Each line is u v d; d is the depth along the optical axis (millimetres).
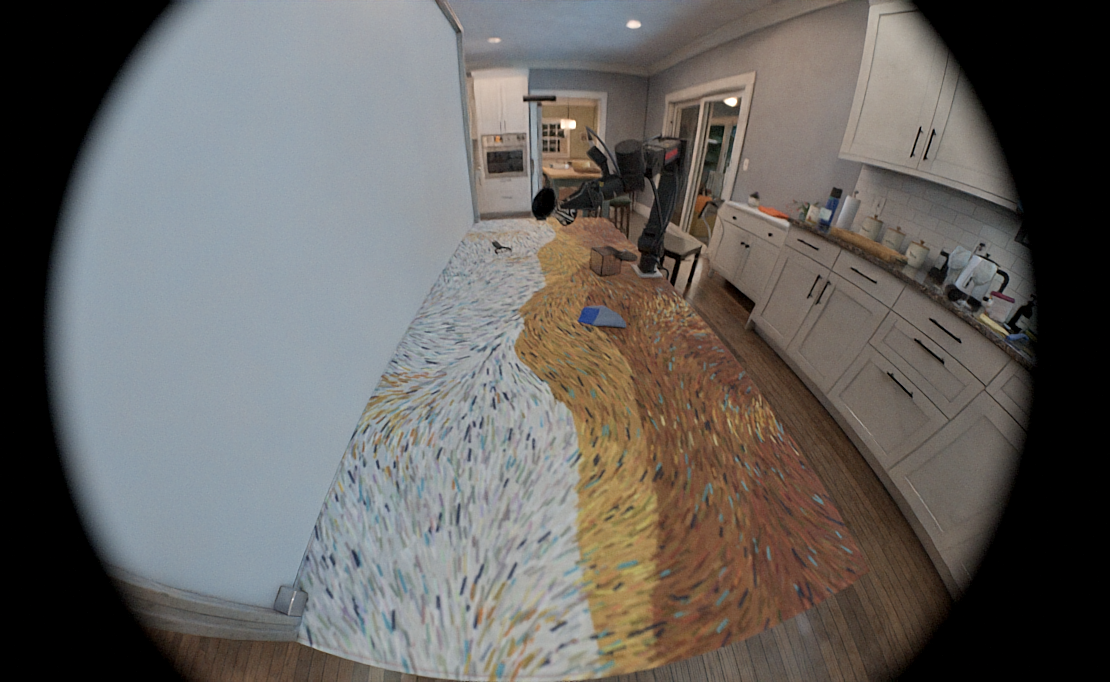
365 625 191
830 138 1214
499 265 946
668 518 297
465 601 227
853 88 904
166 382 125
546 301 737
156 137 90
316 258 330
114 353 82
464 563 262
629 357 551
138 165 83
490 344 593
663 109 3444
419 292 729
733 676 420
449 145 953
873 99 698
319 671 414
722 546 257
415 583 237
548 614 219
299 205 285
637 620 207
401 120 545
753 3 1184
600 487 340
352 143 379
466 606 223
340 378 383
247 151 188
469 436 409
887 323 787
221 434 173
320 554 244
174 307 134
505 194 4345
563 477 354
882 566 506
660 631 194
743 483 319
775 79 1485
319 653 458
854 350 971
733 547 253
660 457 370
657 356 551
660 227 740
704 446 377
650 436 400
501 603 228
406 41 486
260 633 124
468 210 1328
